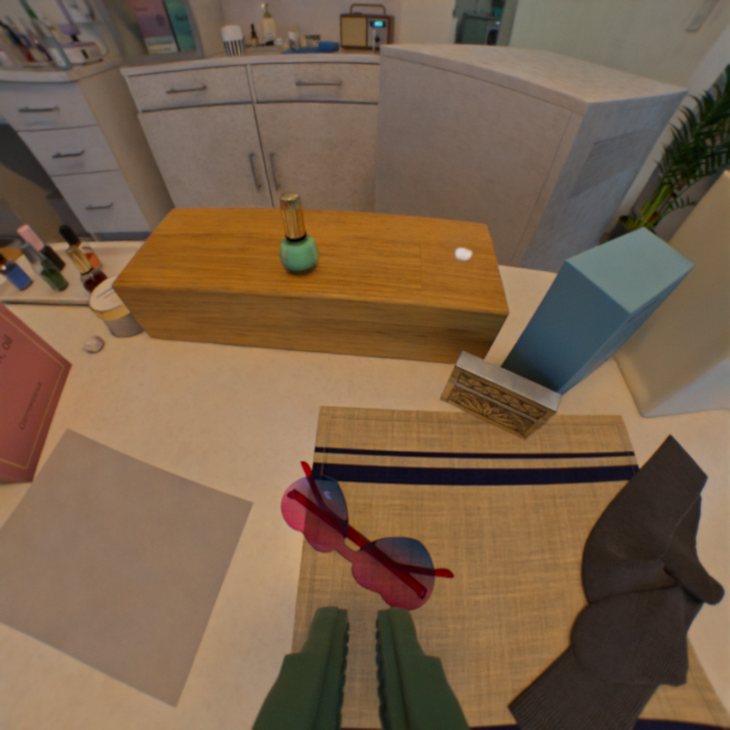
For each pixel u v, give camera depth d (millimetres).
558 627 207
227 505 259
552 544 245
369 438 299
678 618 190
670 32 1156
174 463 277
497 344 368
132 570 222
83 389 316
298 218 252
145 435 291
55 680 175
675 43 1130
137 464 274
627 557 231
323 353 354
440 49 734
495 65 620
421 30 1102
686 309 256
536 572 233
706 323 235
